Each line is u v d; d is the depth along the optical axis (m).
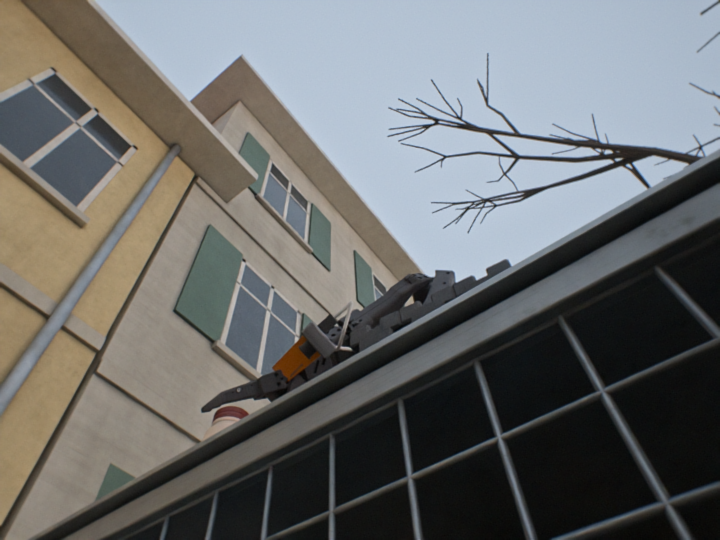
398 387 0.286
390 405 0.292
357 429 0.306
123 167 4.697
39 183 3.636
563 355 0.312
